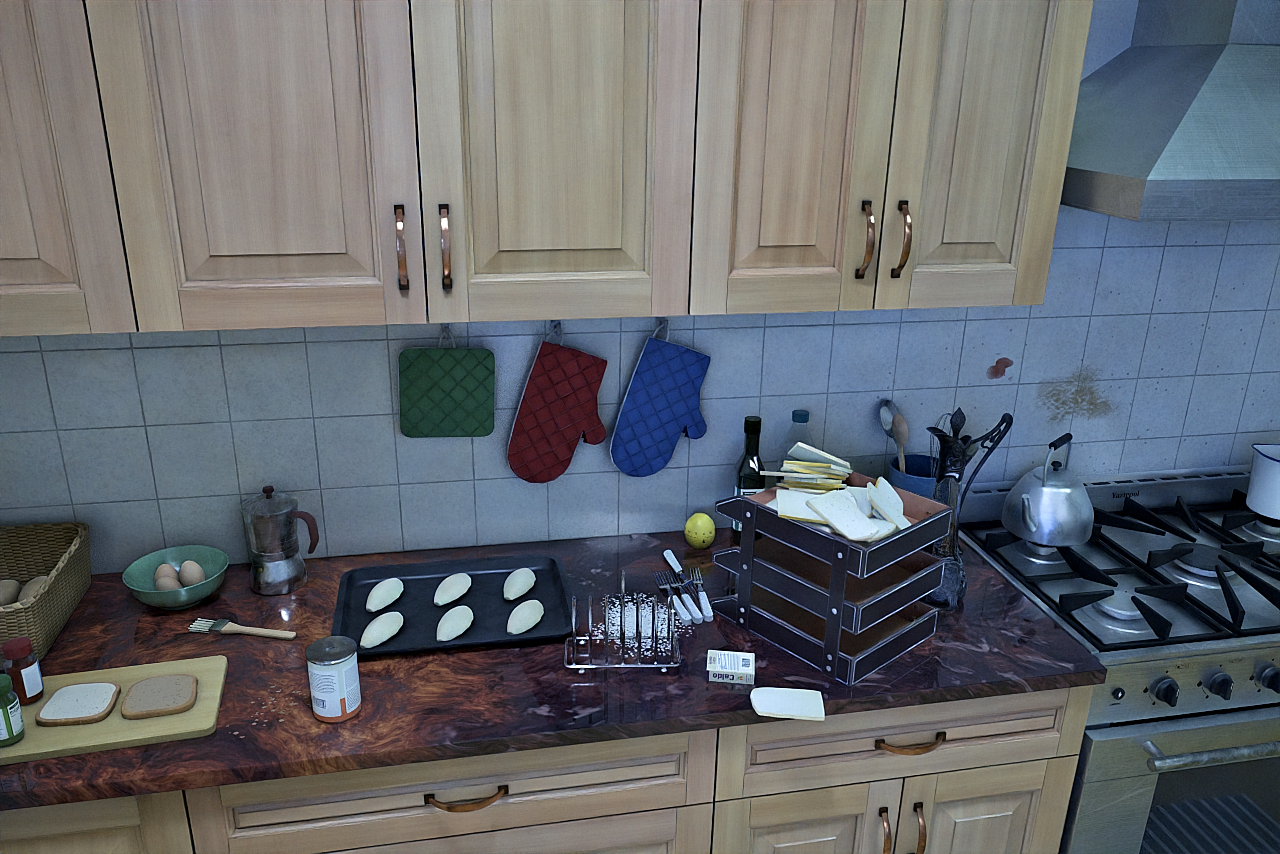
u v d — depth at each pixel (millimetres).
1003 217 1668
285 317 1483
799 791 1646
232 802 1434
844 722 1613
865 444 2148
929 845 1757
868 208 1596
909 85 1551
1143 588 1855
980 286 1698
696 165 1527
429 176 1454
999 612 1831
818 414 2099
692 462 2078
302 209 1435
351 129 1417
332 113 1399
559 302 1559
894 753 1660
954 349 2110
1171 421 2291
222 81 1357
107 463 1835
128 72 1330
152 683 1534
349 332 1841
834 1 1484
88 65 1317
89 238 1391
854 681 1604
